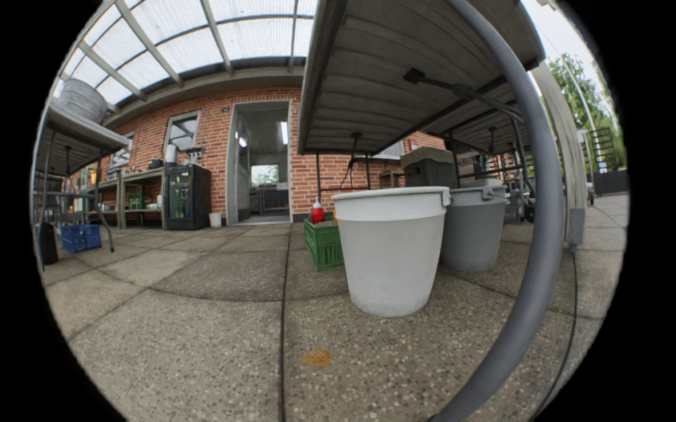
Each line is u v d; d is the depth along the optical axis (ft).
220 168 6.610
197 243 2.919
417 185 3.220
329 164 7.896
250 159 19.946
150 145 5.331
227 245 2.965
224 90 6.443
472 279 0.972
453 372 0.284
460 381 0.219
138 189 4.959
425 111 2.188
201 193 5.445
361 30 0.827
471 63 0.904
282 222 7.439
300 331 0.775
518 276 0.663
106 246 1.177
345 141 3.761
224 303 0.975
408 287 0.798
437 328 0.611
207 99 6.366
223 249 2.634
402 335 0.647
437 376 0.303
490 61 0.713
